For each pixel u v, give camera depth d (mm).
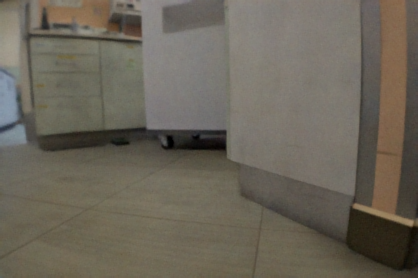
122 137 1960
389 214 369
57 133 1648
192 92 1349
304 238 474
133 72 1889
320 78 460
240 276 372
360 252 407
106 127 1826
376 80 371
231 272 382
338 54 423
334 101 440
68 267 388
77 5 2088
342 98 426
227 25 690
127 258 422
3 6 4737
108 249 449
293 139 530
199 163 1126
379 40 358
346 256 405
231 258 420
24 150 1584
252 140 645
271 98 573
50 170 1043
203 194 732
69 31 1767
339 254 413
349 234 435
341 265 382
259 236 490
